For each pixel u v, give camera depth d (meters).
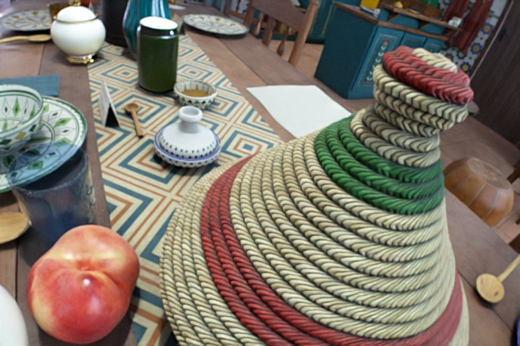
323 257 0.149
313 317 0.145
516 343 0.301
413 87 0.131
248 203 0.184
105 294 0.198
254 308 0.152
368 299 0.143
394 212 0.146
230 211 0.188
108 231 0.237
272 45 3.672
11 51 0.598
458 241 0.429
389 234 0.144
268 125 0.571
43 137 0.394
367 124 0.155
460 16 3.197
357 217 0.148
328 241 0.149
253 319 0.152
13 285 0.242
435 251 0.160
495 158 2.579
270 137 0.538
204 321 0.162
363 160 0.149
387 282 0.144
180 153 0.396
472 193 1.519
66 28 0.540
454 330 0.168
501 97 3.033
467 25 3.160
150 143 0.447
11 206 0.305
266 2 1.137
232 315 0.157
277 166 0.190
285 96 0.700
